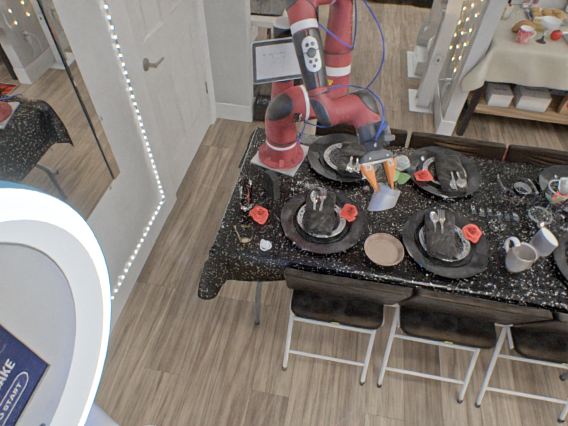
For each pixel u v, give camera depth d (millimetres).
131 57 1818
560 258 1481
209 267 1551
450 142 1892
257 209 1585
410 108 3365
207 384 1893
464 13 2907
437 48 2990
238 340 2037
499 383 1923
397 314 1753
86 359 719
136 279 2246
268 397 1861
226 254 1504
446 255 1459
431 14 3398
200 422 1785
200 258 2356
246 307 2157
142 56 1954
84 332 712
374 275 1437
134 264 2192
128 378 1902
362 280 1378
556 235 1574
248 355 1988
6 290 525
